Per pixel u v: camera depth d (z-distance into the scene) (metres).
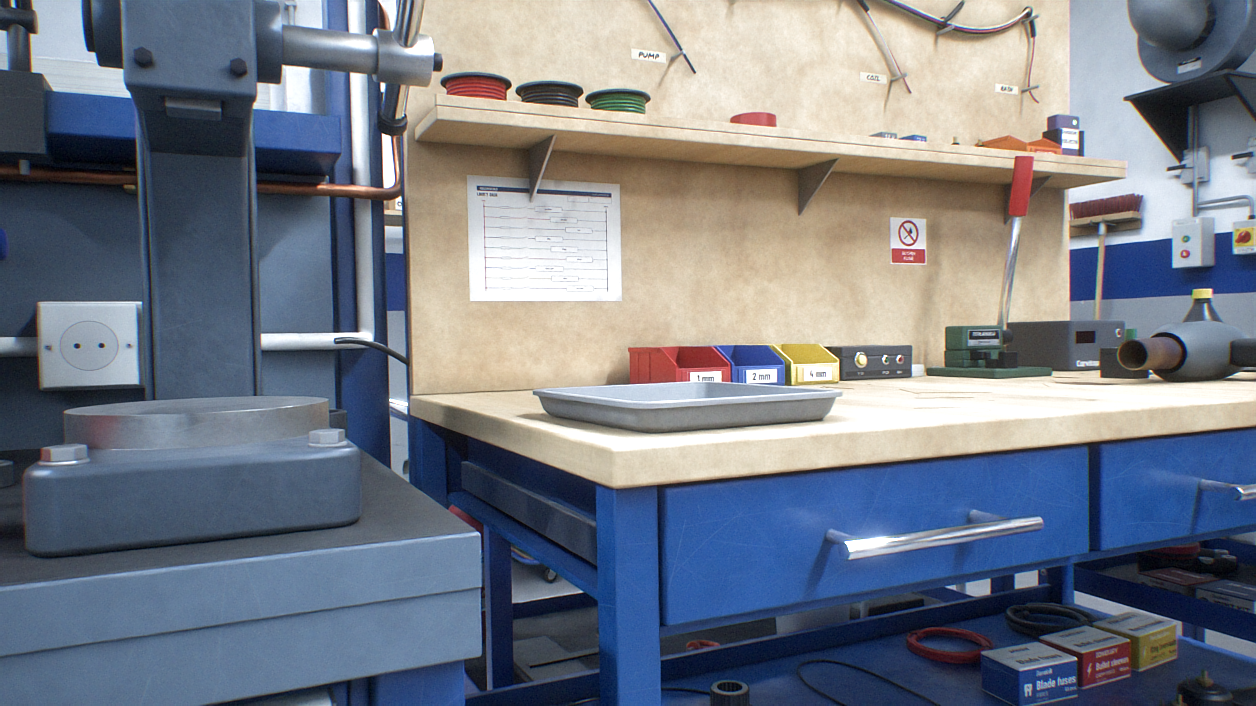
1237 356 1.019
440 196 1.044
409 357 1.047
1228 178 3.580
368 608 0.462
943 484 0.636
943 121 1.373
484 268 1.068
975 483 0.650
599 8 1.126
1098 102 4.085
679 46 1.167
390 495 0.603
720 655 1.230
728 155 1.147
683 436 0.570
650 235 1.162
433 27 1.037
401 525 0.505
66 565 0.429
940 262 1.376
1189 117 3.714
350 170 1.077
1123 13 3.965
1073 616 1.384
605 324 1.138
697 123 1.064
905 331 1.349
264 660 0.441
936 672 1.210
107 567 0.424
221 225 0.719
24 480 0.446
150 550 0.457
